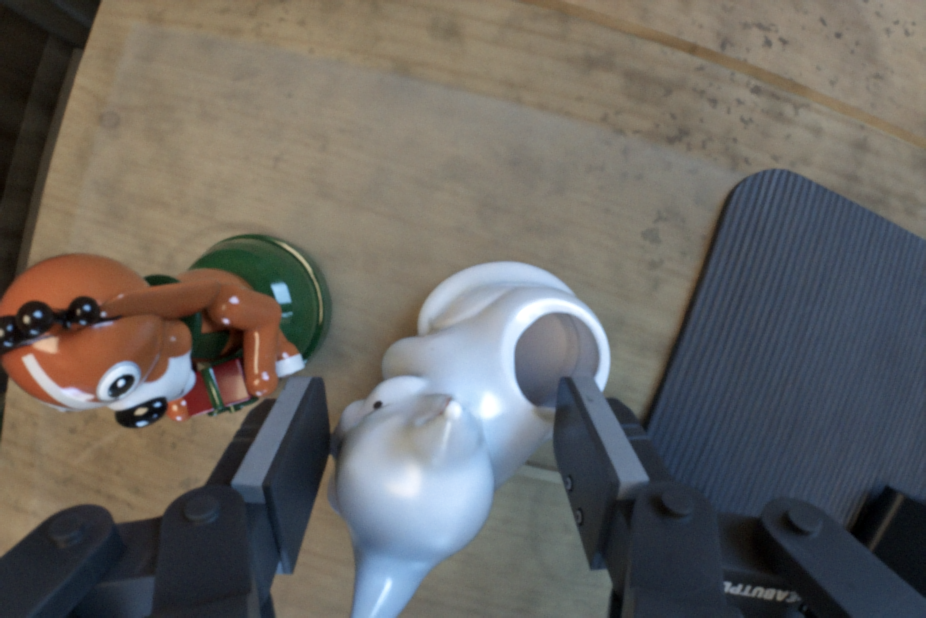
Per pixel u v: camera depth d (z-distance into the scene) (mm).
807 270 168
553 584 174
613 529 76
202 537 59
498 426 106
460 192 170
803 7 169
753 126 170
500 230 170
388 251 170
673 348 171
